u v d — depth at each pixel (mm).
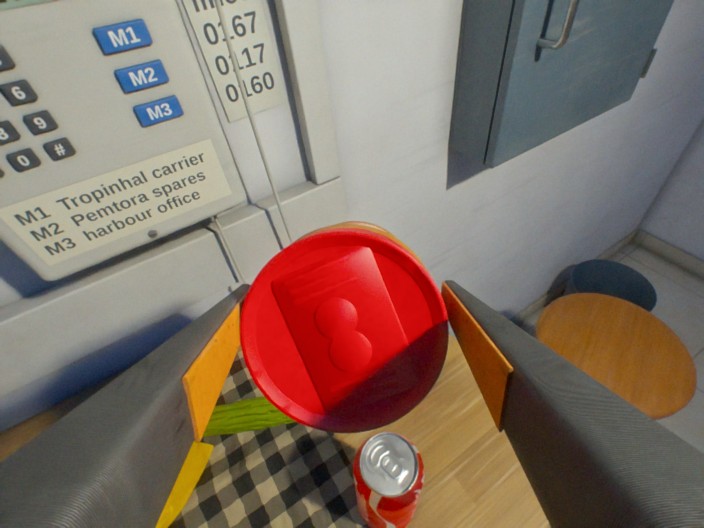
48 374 450
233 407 436
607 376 748
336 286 124
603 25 548
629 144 1139
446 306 142
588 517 60
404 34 489
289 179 519
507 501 381
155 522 72
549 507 72
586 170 1070
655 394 716
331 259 123
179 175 338
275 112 452
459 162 714
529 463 80
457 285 142
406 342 126
